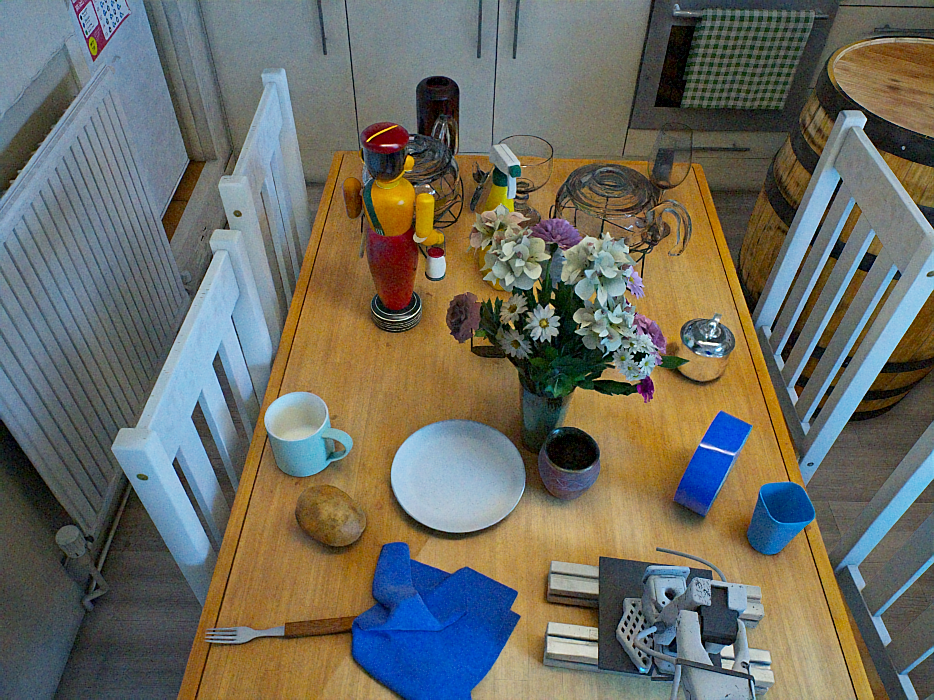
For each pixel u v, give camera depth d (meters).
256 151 1.342
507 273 0.878
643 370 0.864
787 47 2.443
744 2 2.412
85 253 1.568
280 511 1.084
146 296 1.874
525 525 1.076
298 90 2.669
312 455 1.094
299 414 1.154
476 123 2.758
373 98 2.689
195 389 1.022
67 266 1.497
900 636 1.219
